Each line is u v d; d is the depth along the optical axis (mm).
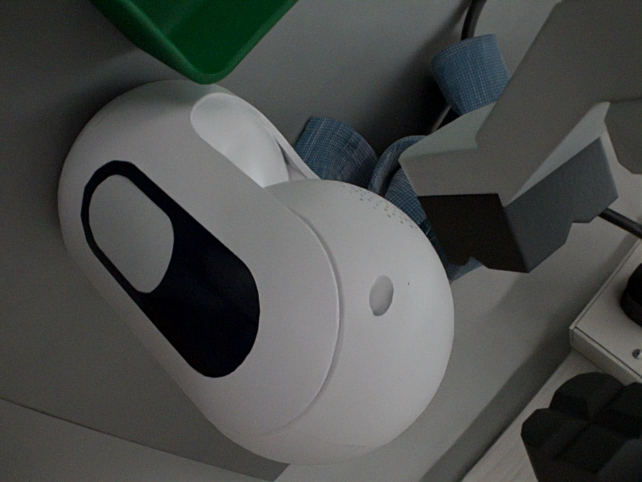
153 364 278
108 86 183
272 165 186
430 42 271
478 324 440
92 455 530
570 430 84
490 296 444
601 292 354
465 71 269
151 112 167
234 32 166
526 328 425
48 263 207
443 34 274
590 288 417
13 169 177
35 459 555
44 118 174
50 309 219
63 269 213
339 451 146
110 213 159
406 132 301
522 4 299
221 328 134
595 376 90
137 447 514
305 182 151
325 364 130
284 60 224
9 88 160
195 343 139
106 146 166
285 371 131
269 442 143
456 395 428
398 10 246
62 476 535
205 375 139
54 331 226
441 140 69
